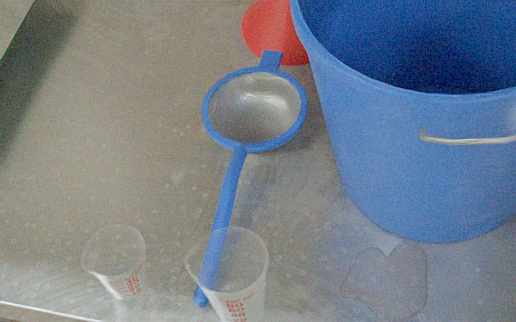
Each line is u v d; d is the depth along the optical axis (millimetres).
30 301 795
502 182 706
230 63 933
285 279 781
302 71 917
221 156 865
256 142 870
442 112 603
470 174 681
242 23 955
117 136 893
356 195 787
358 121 667
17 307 794
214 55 942
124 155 878
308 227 809
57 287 800
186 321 767
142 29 976
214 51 946
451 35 835
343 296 765
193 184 849
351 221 808
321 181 836
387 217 773
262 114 885
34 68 959
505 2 783
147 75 936
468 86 871
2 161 890
